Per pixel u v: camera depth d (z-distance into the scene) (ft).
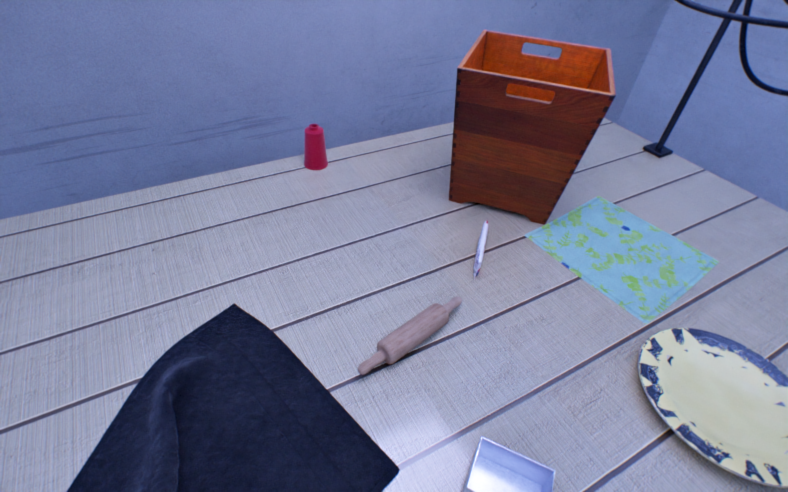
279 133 4.553
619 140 4.422
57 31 3.157
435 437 2.023
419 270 2.855
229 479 1.832
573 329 2.546
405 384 2.222
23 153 3.506
